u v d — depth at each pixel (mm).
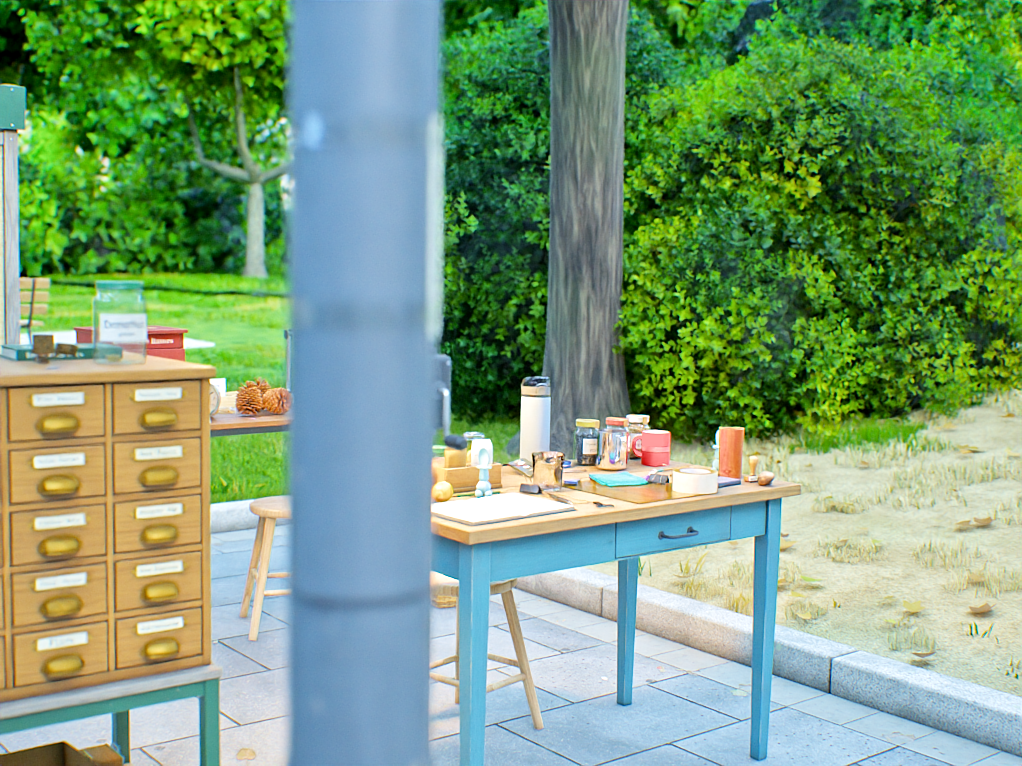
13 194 4019
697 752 3461
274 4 26081
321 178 835
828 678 3963
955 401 7783
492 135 8170
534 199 7858
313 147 836
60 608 2161
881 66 7334
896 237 7378
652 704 3840
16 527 2123
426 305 867
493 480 3210
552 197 7109
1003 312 7430
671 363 6980
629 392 7951
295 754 884
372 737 865
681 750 3475
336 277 836
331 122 829
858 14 9808
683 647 4418
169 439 2286
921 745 3522
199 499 2325
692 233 7182
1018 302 7669
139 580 2266
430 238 868
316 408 849
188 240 31328
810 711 3790
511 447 7331
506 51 8383
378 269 838
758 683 3391
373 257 836
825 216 7152
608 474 3370
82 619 2210
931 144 7307
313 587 861
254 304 19776
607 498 3099
